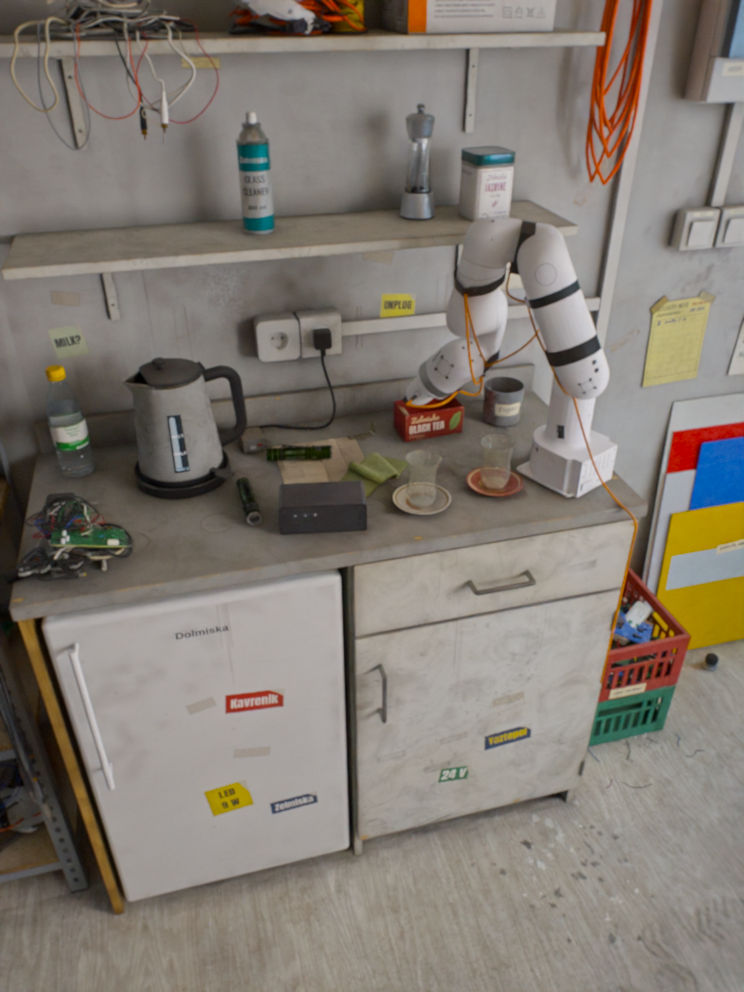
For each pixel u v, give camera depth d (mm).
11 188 1335
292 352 1579
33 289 1430
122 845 1574
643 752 2058
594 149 1563
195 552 1308
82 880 1730
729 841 1844
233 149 1392
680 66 1519
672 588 2232
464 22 1204
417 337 1682
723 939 1655
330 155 1440
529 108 1488
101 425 1581
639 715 2057
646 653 1922
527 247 1211
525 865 1795
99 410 1584
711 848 1830
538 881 1763
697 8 1470
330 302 1590
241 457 1570
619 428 1961
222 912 1706
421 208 1430
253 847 1689
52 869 1690
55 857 1675
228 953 1634
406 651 1470
